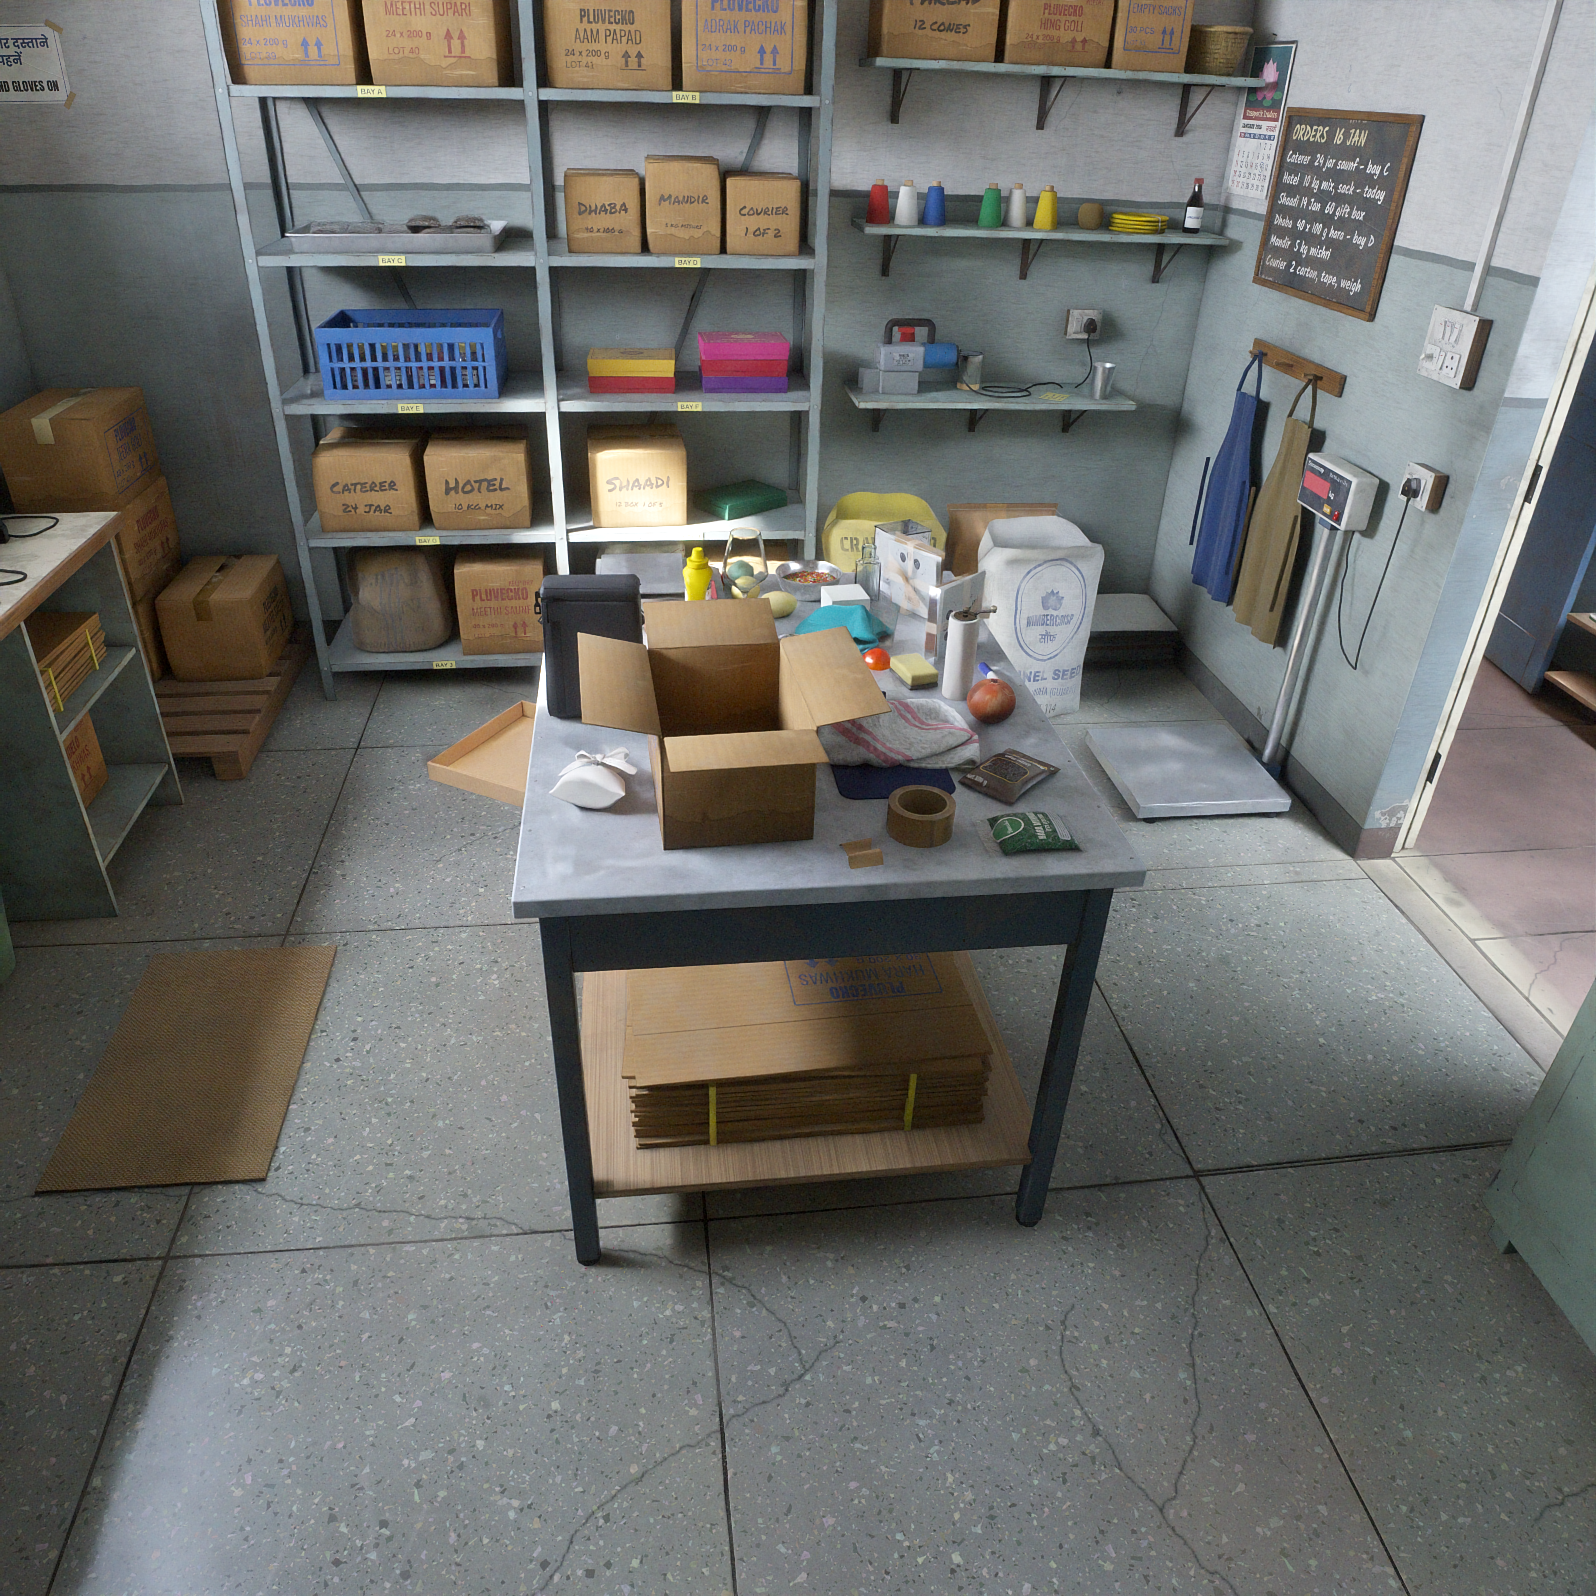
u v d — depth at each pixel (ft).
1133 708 12.977
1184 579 13.649
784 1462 5.760
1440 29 8.763
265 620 12.207
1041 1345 6.352
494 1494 5.571
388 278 11.739
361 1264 6.643
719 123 11.387
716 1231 6.933
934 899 5.618
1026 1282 6.693
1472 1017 8.746
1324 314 10.572
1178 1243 6.947
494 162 11.315
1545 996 8.974
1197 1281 6.723
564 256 10.550
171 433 12.239
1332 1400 6.102
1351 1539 5.485
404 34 9.588
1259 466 11.856
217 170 11.027
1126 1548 5.441
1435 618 9.306
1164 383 13.326
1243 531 11.751
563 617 6.294
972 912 5.691
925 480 13.587
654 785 5.952
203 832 10.327
